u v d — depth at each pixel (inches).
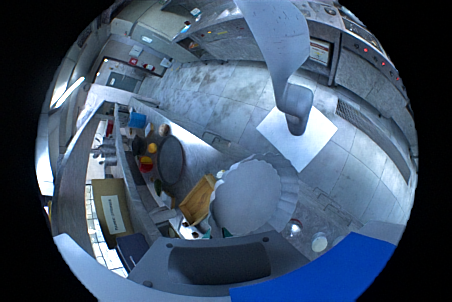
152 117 39.89
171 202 27.86
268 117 23.59
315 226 12.57
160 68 105.75
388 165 15.64
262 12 2.23
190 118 76.83
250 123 54.31
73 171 9.15
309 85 38.75
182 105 83.23
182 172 27.53
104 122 67.69
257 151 52.26
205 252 2.29
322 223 12.02
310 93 8.71
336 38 9.46
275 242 3.17
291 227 13.19
